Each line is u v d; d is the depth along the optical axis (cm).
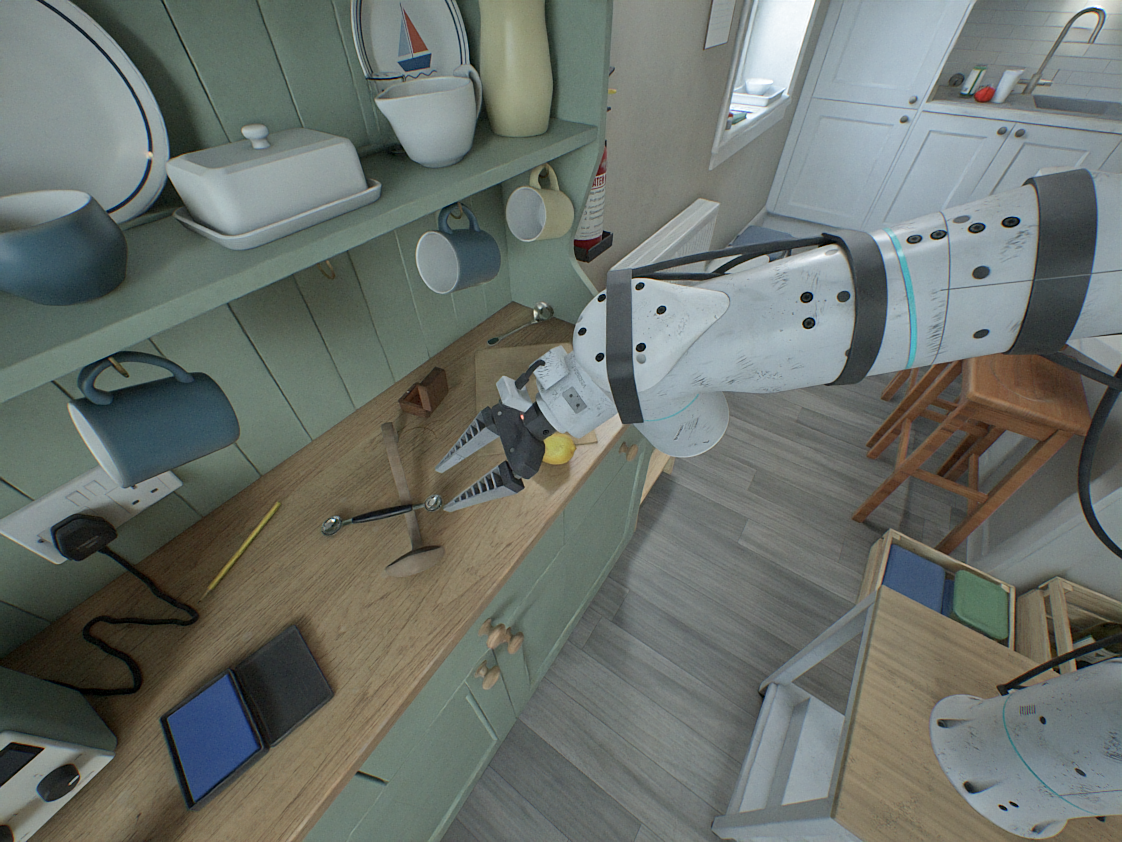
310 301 67.3
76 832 42.9
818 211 317.5
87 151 41.8
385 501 69.3
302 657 53.4
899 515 169.4
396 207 48.4
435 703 63.4
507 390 51.0
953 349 29.2
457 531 65.7
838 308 29.9
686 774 115.2
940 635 73.7
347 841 57.5
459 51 68.6
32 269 30.6
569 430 53.9
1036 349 28.1
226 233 41.0
